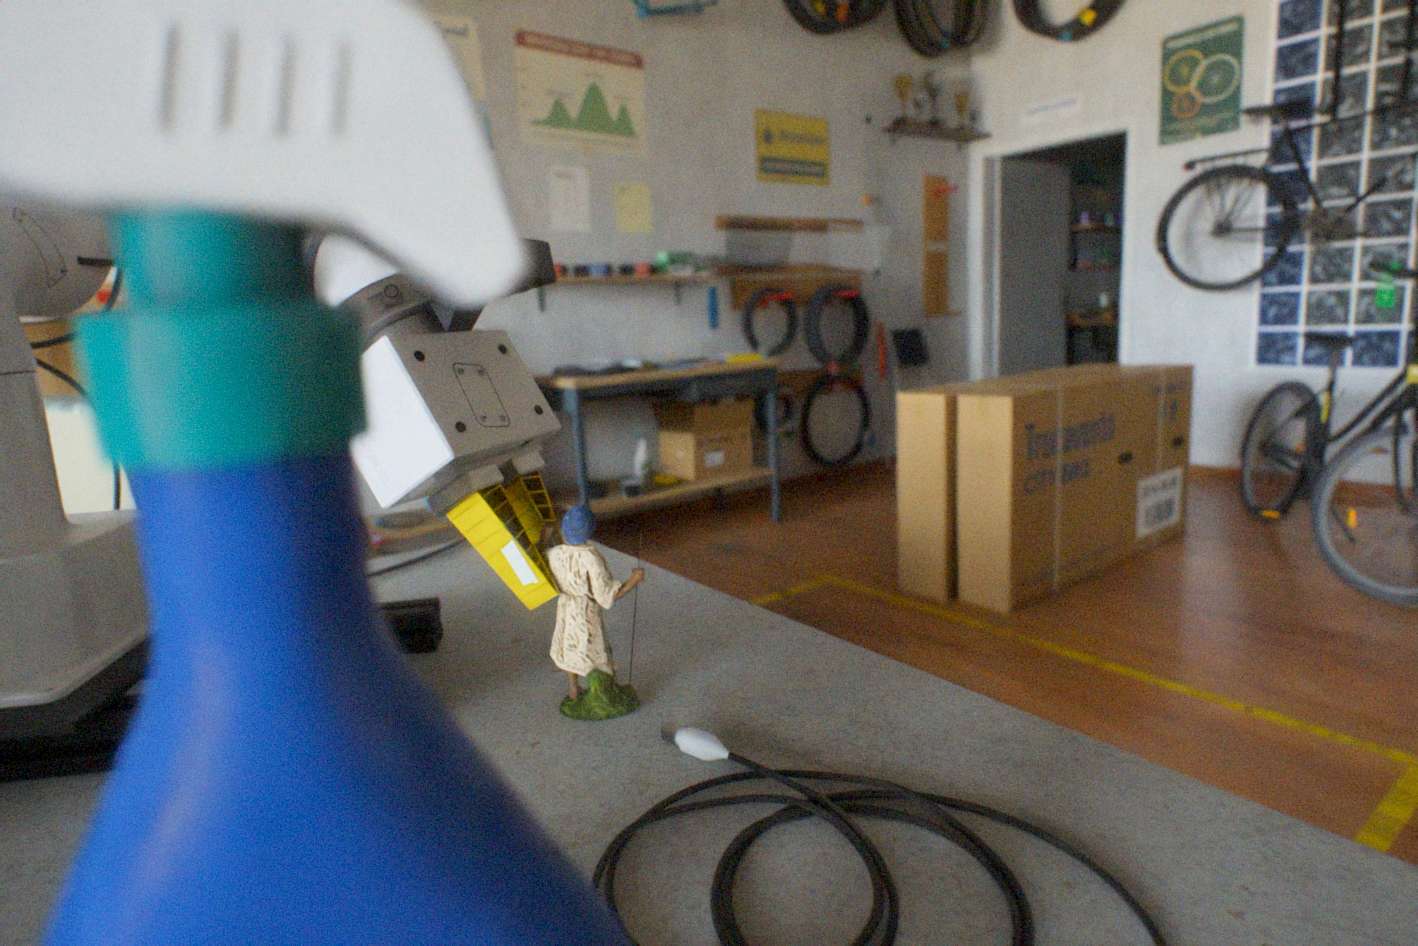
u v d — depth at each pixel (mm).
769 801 361
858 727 429
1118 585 3048
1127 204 4853
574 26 3804
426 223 105
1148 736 2008
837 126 4881
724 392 3893
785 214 4707
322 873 101
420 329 448
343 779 103
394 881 106
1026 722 425
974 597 2928
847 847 334
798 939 287
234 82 94
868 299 5202
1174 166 4629
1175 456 3490
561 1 3753
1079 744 401
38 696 425
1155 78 4645
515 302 3771
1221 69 4377
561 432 3984
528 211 3763
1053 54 5096
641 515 4308
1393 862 309
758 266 4517
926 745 408
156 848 97
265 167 96
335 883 102
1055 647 2540
